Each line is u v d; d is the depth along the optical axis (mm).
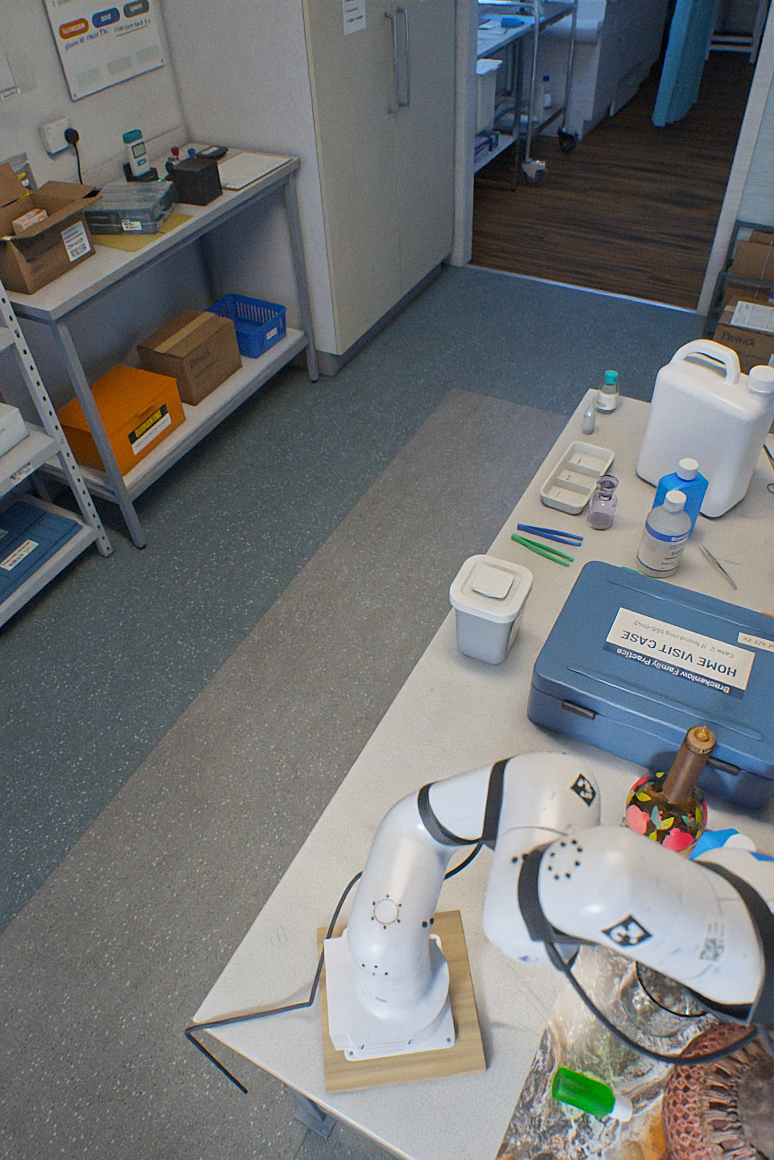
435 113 3253
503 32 3931
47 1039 1622
